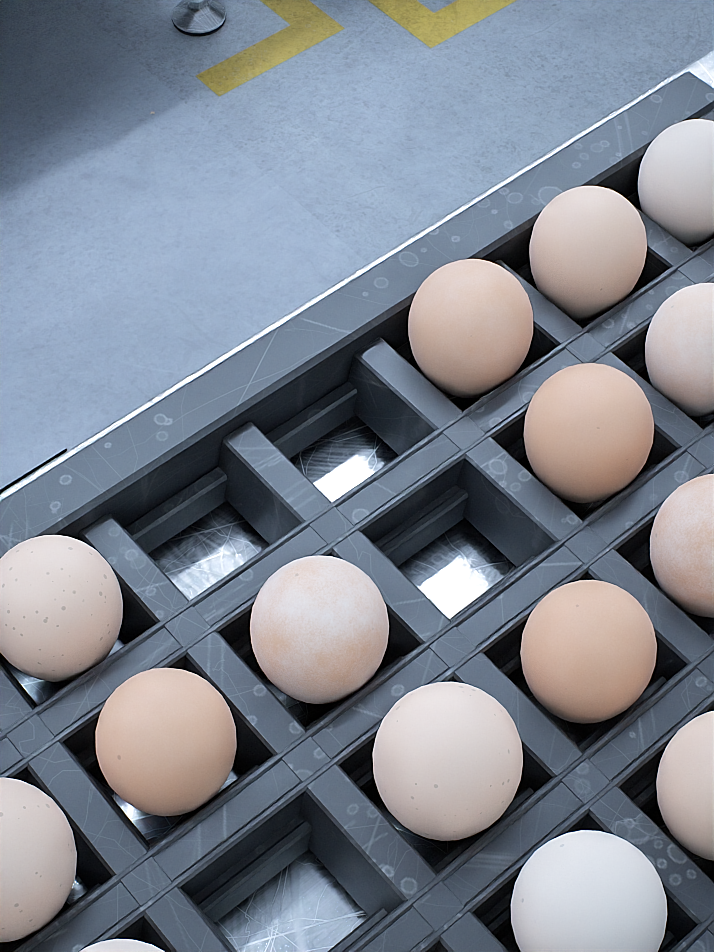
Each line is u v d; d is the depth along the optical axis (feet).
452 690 1.498
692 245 2.028
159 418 1.761
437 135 6.272
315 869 1.599
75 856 1.471
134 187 6.081
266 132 6.267
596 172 1.995
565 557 1.697
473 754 1.456
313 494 1.738
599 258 1.853
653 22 6.696
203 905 1.515
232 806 1.528
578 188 1.891
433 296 1.791
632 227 1.865
